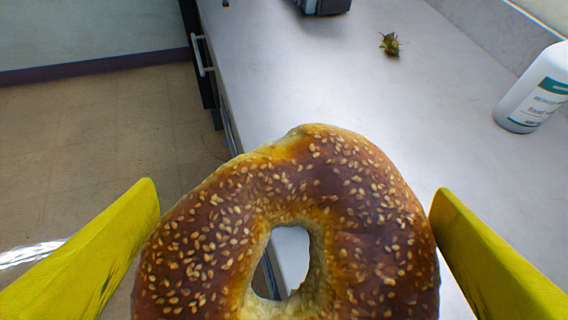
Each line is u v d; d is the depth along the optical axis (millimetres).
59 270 63
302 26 703
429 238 89
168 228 86
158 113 1747
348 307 84
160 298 81
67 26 1675
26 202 1370
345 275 86
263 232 91
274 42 658
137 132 1652
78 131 1638
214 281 83
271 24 702
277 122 512
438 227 95
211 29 678
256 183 89
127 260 86
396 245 86
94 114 1719
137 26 1790
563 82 431
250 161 92
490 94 583
